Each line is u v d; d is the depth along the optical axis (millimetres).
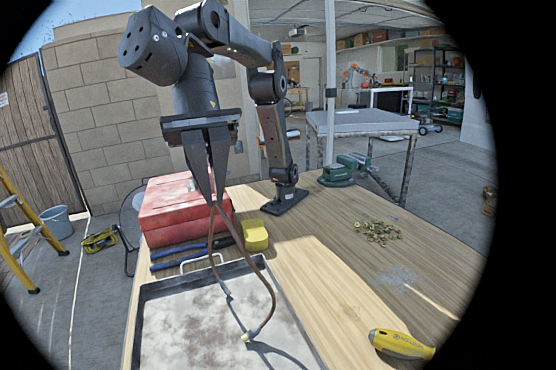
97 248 1830
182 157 2469
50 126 2047
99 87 2018
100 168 2283
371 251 494
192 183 718
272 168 681
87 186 2307
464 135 1653
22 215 2249
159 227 570
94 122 2119
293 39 7619
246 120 2501
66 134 2079
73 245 1934
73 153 2161
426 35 4604
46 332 1100
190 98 278
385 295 384
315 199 747
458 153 2995
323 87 9073
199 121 266
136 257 1715
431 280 391
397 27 4730
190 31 304
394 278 414
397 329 320
